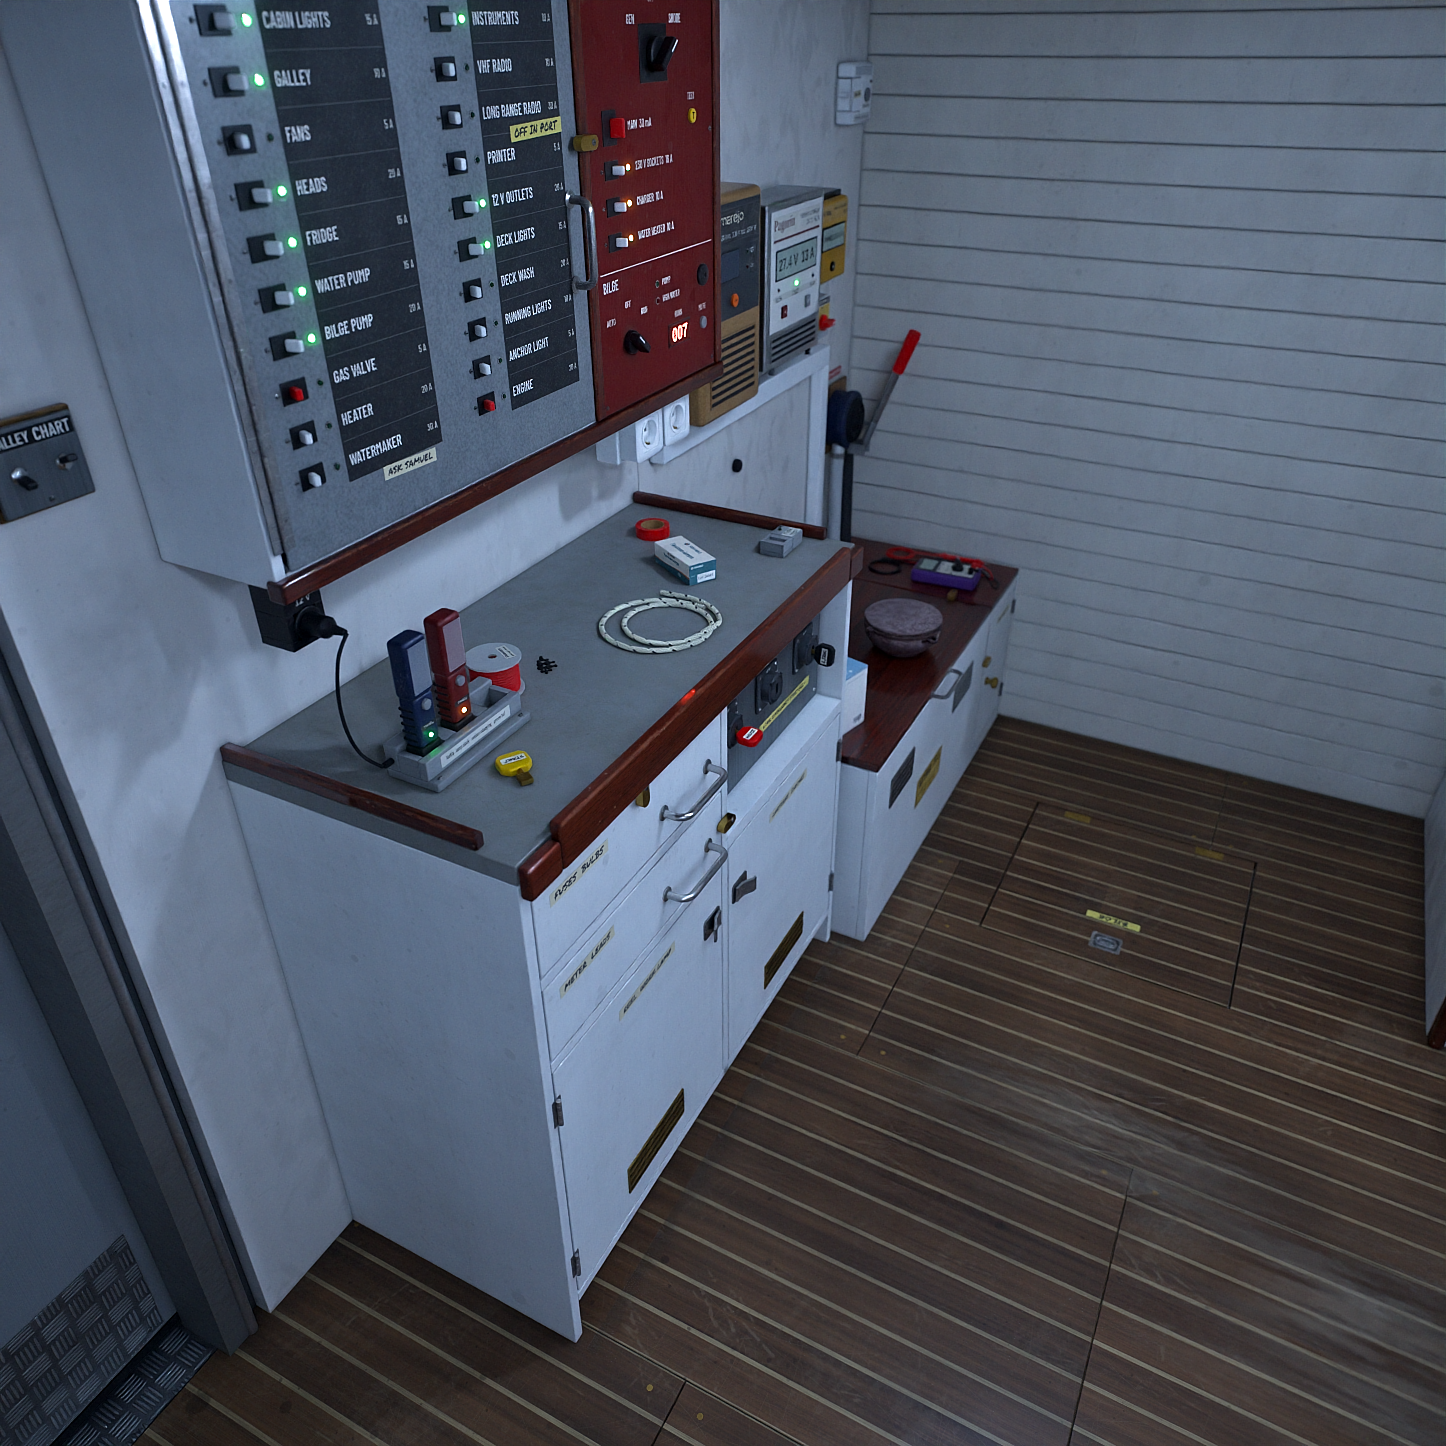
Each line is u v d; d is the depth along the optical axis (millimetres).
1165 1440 1551
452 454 1320
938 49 2412
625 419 1622
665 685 1495
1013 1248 1782
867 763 2132
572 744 1375
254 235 1015
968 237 2561
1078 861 2583
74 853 1240
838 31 2329
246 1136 1553
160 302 1020
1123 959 2318
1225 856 2599
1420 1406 1593
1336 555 2521
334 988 1487
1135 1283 1736
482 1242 1644
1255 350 2403
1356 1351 1654
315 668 1448
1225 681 2775
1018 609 2939
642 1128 1683
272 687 1392
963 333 2667
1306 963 2310
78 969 1251
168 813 1300
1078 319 2535
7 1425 1450
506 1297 1694
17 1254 1398
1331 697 2676
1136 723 2942
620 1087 1571
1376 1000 2226
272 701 1397
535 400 1436
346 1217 1809
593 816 1267
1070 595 2854
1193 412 2517
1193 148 2285
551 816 1253
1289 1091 2040
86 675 1166
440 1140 1553
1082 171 2394
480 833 1197
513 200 1308
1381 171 2166
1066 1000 2222
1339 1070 2081
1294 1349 1655
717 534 1925
